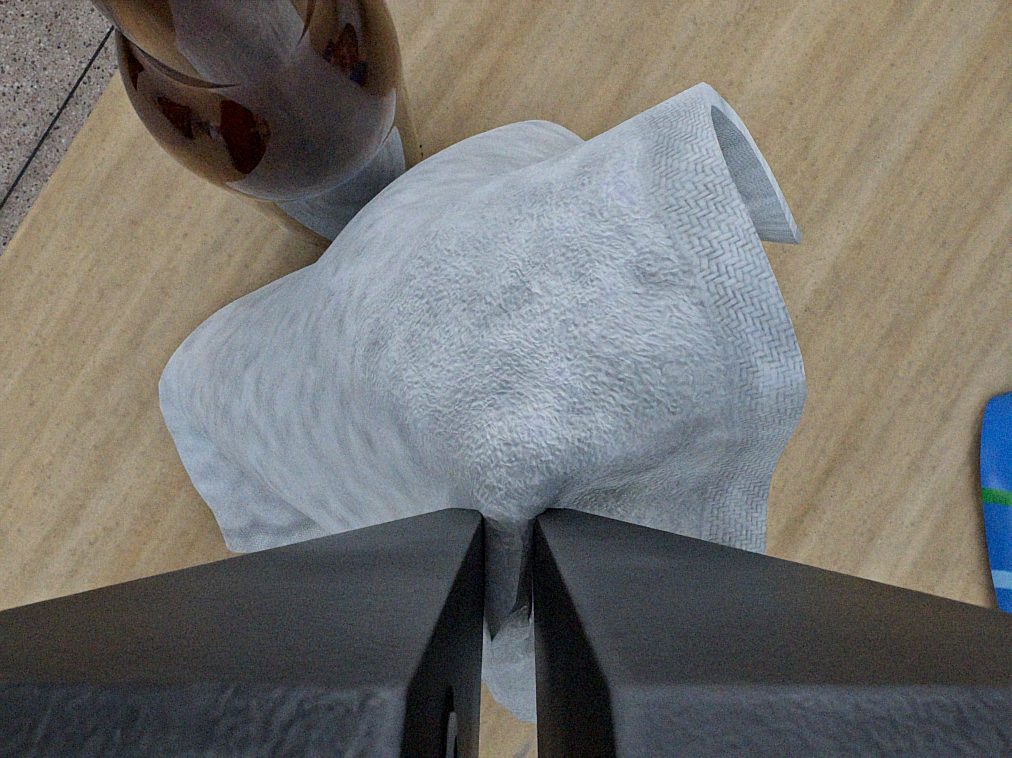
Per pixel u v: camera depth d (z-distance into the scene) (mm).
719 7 305
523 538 102
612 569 55
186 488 299
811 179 309
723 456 110
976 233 313
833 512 313
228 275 298
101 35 1122
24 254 293
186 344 259
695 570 55
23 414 295
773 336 97
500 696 121
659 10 304
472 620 78
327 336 155
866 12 308
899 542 315
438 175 186
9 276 293
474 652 83
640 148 107
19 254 293
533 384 102
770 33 307
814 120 308
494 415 103
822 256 310
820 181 309
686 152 102
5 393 294
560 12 302
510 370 104
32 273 294
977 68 311
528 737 309
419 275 119
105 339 296
